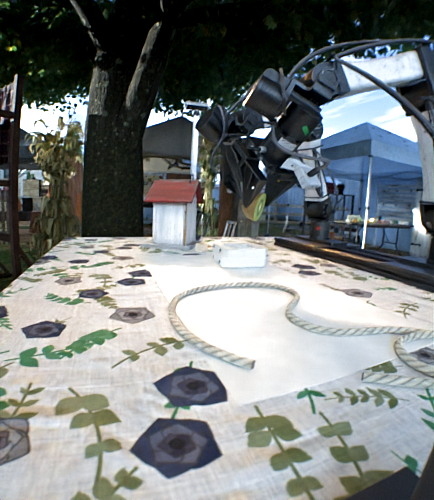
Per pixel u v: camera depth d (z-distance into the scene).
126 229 2.650
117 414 0.180
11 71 3.542
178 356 0.269
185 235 0.892
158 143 6.310
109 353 0.264
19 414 0.164
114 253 0.777
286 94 0.415
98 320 0.338
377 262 0.640
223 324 0.348
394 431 0.164
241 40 2.956
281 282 0.552
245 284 0.509
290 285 0.533
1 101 2.216
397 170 6.448
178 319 0.360
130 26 2.448
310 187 0.455
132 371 0.237
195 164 1.126
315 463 0.143
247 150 0.503
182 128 6.428
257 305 0.420
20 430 0.150
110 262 0.663
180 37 3.223
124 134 2.517
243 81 4.233
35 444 0.142
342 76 0.418
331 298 0.460
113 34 2.420
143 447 0.153
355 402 0.200
